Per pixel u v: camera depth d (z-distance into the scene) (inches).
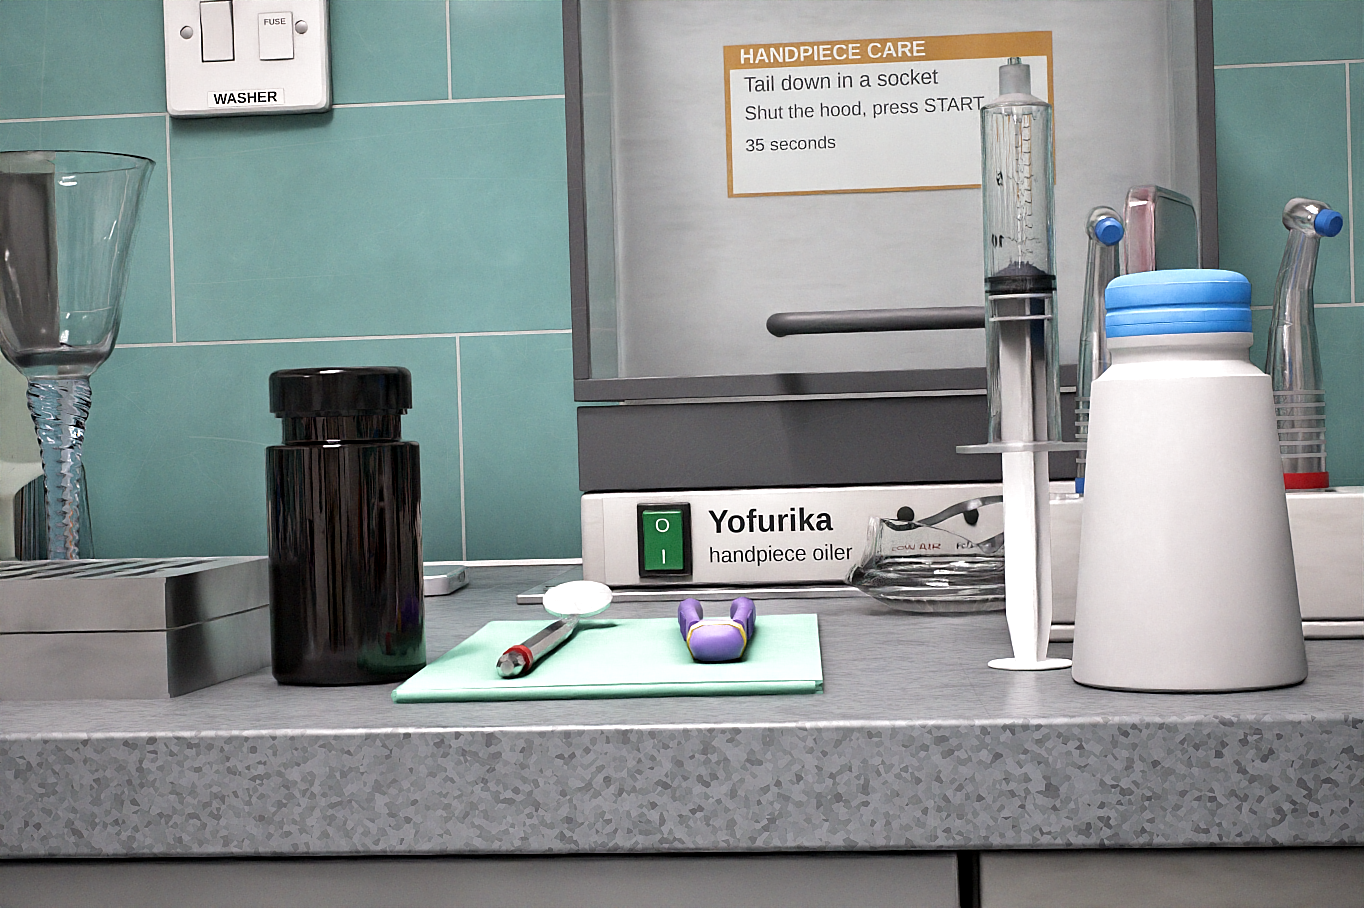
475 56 46.46
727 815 22.06
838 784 21.94
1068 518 28.40
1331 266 44.78
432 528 46.75
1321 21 44.71
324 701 24.67
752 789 22.03
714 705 23.36
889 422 36.72
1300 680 23.65
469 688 24.23
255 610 28.10
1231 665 23.10
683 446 37.07
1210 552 23.18
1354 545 27.82
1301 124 44.79
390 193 46.70
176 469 47.28
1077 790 21.71
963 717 21.91
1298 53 44.77
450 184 46.57
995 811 21.79
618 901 22.99
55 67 47.38
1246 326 23.79
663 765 22.12
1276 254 44.89
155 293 47.25
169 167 47.17
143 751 22.65
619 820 22.17
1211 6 35.96
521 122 46.39
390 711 23.65
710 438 37.03
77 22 47.31
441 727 22.38
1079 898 22.51
